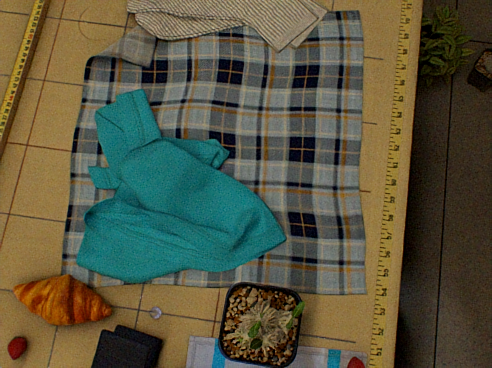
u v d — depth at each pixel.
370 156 0.817
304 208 0.798
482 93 1.787
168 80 0.851
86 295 0.742
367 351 0.748
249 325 0.624
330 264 0.777
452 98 1.783
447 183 1.712
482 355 1.584
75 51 0.866
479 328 1.602
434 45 1.668
